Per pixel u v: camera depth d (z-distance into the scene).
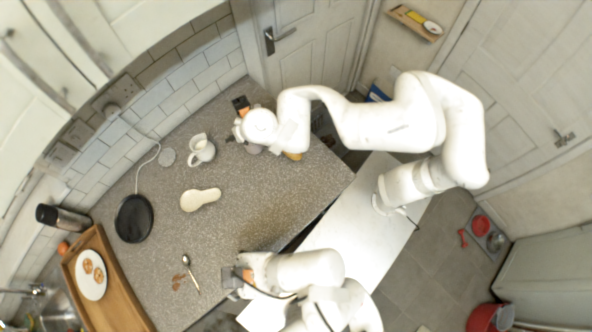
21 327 0.408
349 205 0.898
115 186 0.761
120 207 0.716
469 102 0.350
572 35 0.447
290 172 0.784
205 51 0.702
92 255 0.638
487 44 0.876
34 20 0.117
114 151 0.676
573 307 0.575
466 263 1.464
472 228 1.550
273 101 0.888
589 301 0.454
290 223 0.723
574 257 0.705
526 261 1.138
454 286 1.406
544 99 0.756
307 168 0.789
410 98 0.337
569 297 0.602
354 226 0.868
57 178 0.524
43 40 0.143
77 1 0.151
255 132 0.459
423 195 0.508
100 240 0.640
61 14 0.126
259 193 0.758
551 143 0.829
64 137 0.467
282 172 0.784
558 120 0.734
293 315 0.583
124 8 0.215
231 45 0.765
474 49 0.953
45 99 0.190
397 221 0.872
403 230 0.858
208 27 0.638
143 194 0.752
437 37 1.006
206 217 0.727
